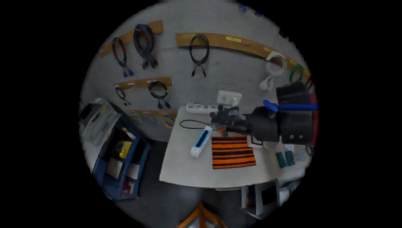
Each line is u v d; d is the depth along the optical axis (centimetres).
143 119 84.0
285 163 29.8
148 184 88.3
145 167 104.4
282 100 8.4
